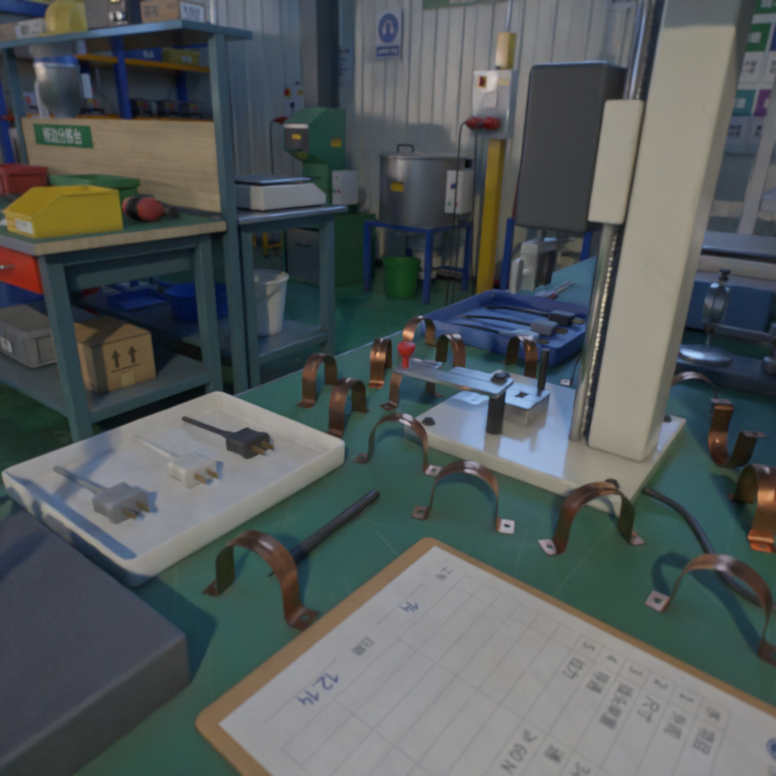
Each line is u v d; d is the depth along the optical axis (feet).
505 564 1.576
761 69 10.889
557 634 1.345
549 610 1.412
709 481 1.984
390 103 15.695
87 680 1.060
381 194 13.696
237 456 2.027
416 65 14.950
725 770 1.066
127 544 1.590
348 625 1.353
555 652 1.298
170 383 7.304
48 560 1.346
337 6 15.618
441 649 1.297
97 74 17.464
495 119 11.503
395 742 1.098
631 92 1.678
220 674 1.237
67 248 5.751
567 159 1.805
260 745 1.086
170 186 7.647
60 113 10.772
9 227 6.027
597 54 12.467
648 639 1.354
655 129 1.655
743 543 1.684
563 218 1.863
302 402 2.462
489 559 1.593
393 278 13.857
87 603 1.229
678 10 1.546
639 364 1.867
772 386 2.622
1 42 8.264
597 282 1.884
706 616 1.423
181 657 1.169
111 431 2.025
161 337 11.105
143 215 6.664
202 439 2.130
